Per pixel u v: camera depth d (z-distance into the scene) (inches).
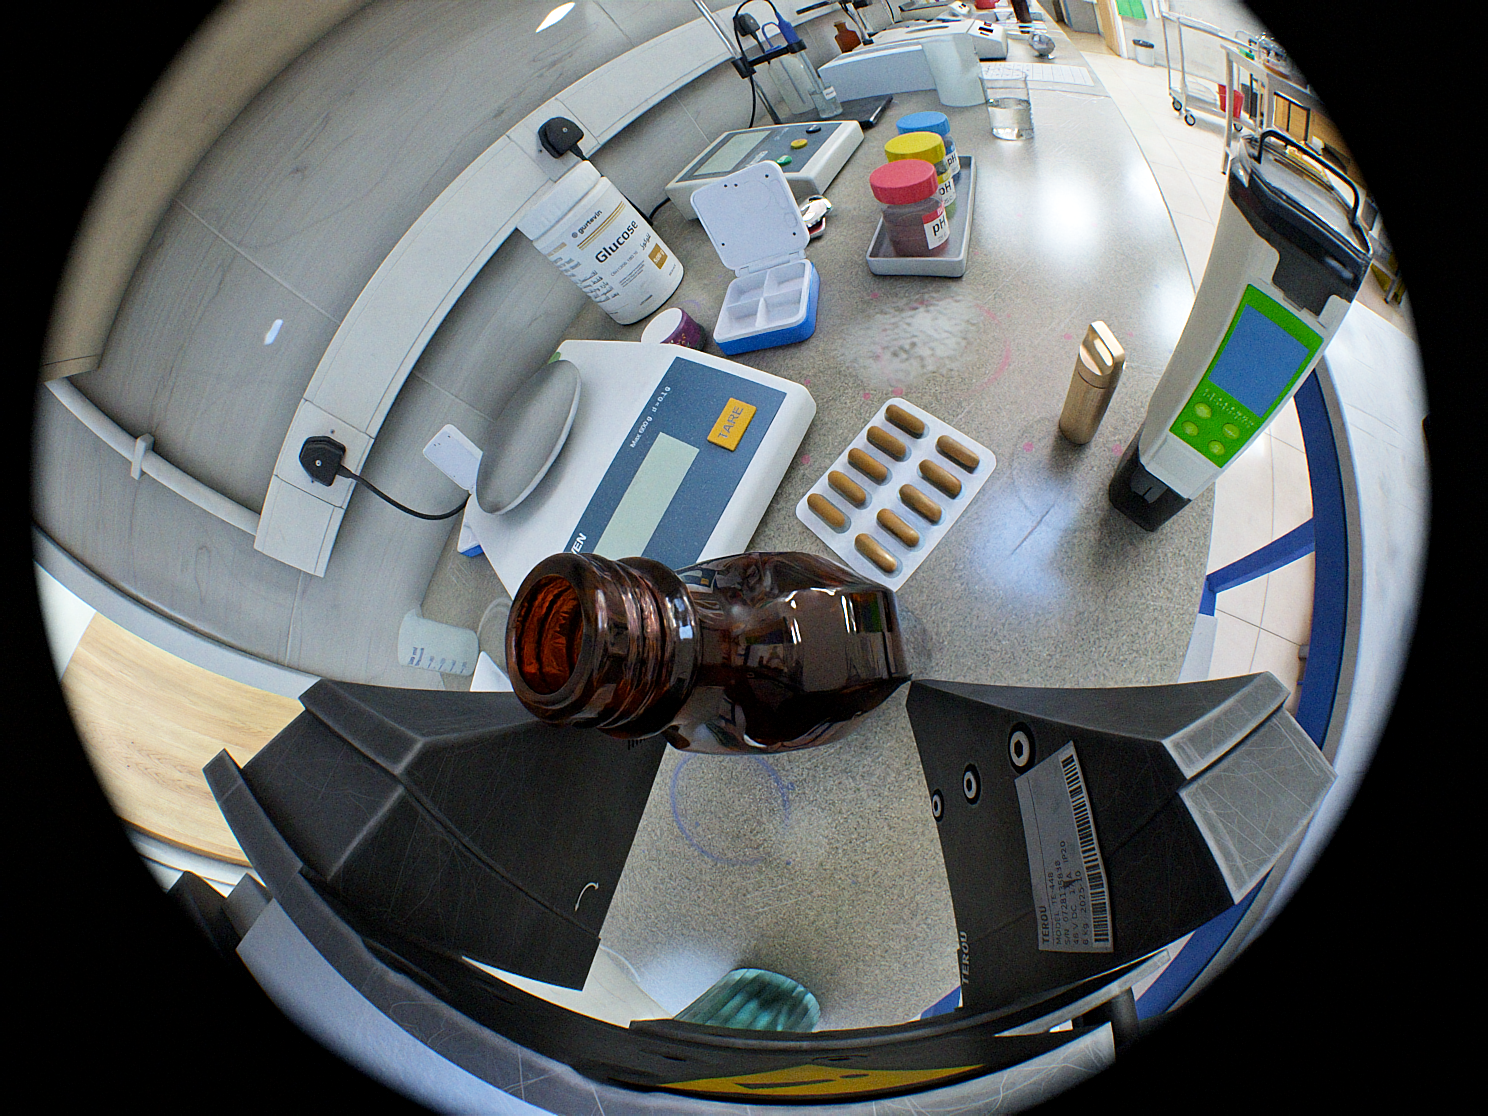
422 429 15.34
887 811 4.68
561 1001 15.89
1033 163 8.15
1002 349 6.92
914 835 4.24
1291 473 12.75
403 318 11.89
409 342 12.44
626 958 4.62
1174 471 2.99
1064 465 5.48
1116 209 6.01
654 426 8.33
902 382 7.94
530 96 12.35
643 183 19.34
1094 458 5.17
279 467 9.07
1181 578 3.52
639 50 13.32
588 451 8.92
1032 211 7.61
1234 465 19.28
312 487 10.45
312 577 11.89
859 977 2.91
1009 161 8.73
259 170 4.45
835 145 12.34
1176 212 28.09
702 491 7.58
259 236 6.04
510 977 16.51
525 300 17.30
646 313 14.65
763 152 13.85
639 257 12.92
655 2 12.93
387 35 5.07
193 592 5.96
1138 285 5.31
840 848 4.68
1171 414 2.65
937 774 2.58
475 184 11.78
